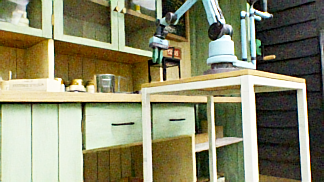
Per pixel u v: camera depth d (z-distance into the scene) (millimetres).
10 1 1379
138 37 1938
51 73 1221
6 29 1072
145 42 1884
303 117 1048
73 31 1638
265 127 2362
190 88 892
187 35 2499
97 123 1070
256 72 770
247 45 2142
